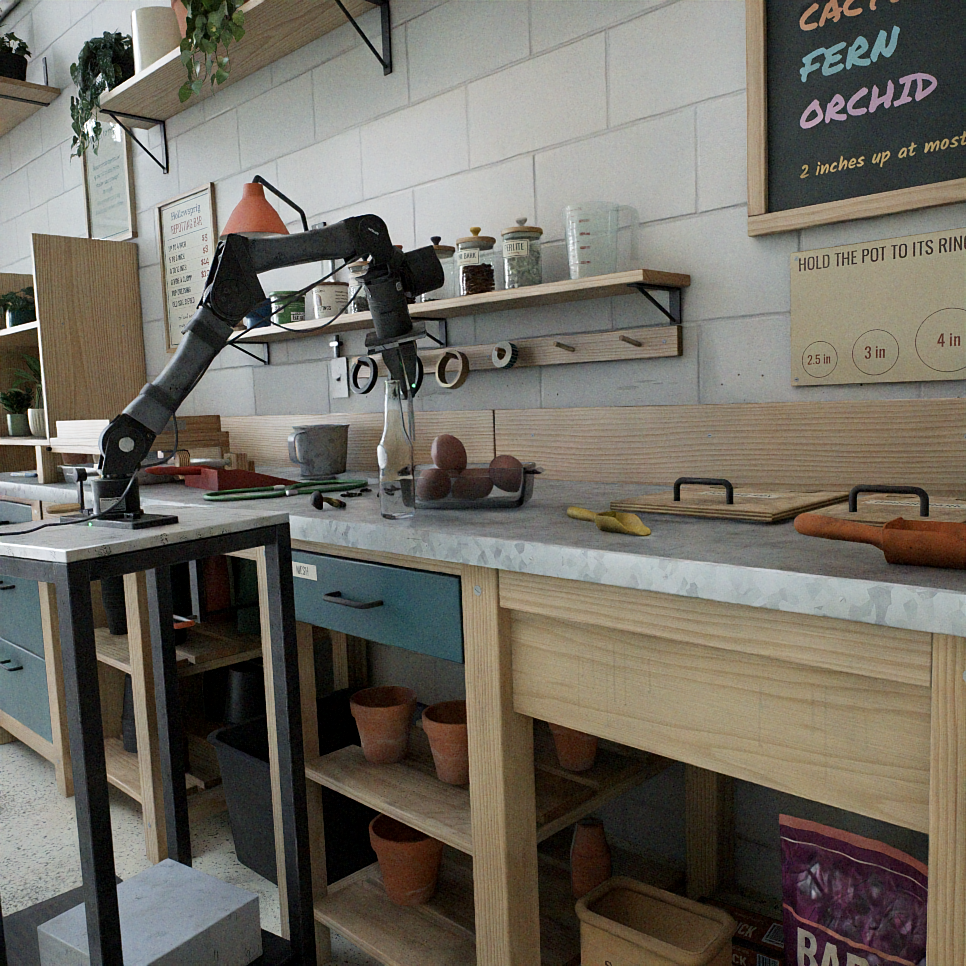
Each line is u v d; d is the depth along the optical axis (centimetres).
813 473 156.0
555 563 111.0
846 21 145.5
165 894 140.0
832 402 152.4
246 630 243.2
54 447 240.4
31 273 412.7
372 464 243.2
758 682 98.0
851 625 87.8
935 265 139.9
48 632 248.1
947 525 93.0
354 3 224.3
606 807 200.0
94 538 114.4
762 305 162.1
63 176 376.2
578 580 111.9
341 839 194.2
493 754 125.3
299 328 236.9
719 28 162.5
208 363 135.9
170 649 153.7
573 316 192.8
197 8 242.4
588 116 184.8
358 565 143.5
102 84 286.2
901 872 111.7
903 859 110.6
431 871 166.8
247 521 128.4
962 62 134.3
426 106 218.2
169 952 125.2
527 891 129.5
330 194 248.5
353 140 239.1
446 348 218.6
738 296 165.3
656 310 178.0
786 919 125.5
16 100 371.9
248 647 233.6
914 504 122.0
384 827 174.3
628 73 177.0
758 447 162.8
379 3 223.6
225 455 236.5
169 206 312.2
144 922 132.5
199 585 188.4
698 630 100.3
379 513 150.2
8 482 253.6
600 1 179.9
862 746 90.4
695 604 100.2
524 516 139.5
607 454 187.0
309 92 250.6
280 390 275.8
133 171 330.6
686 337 173.8
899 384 146.7
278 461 276.1
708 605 99.0
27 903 198.1
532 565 113.8
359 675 251.4
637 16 174.3
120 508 126.5
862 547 102.0
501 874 126.6
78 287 319.2
